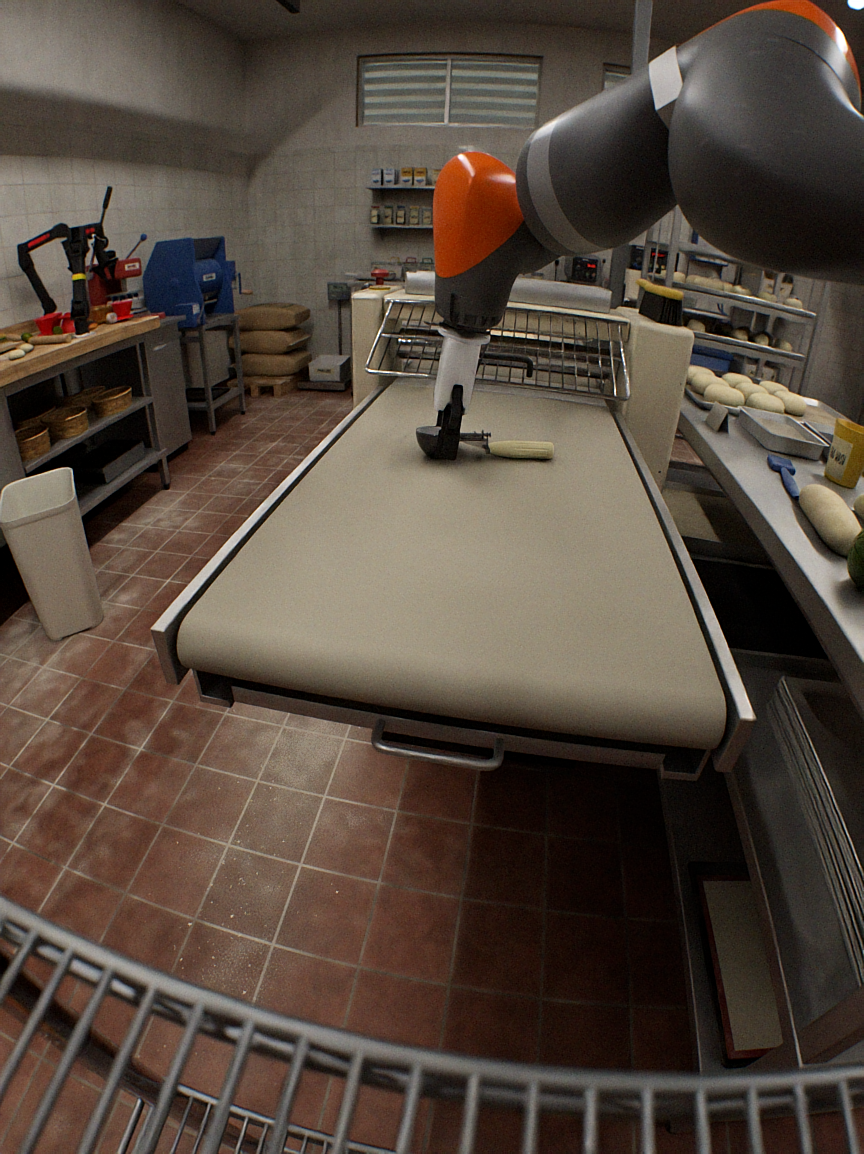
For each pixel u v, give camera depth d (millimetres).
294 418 3949
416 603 514
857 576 594
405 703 453
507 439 908
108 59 2284
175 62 2848
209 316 3608
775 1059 527
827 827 691
